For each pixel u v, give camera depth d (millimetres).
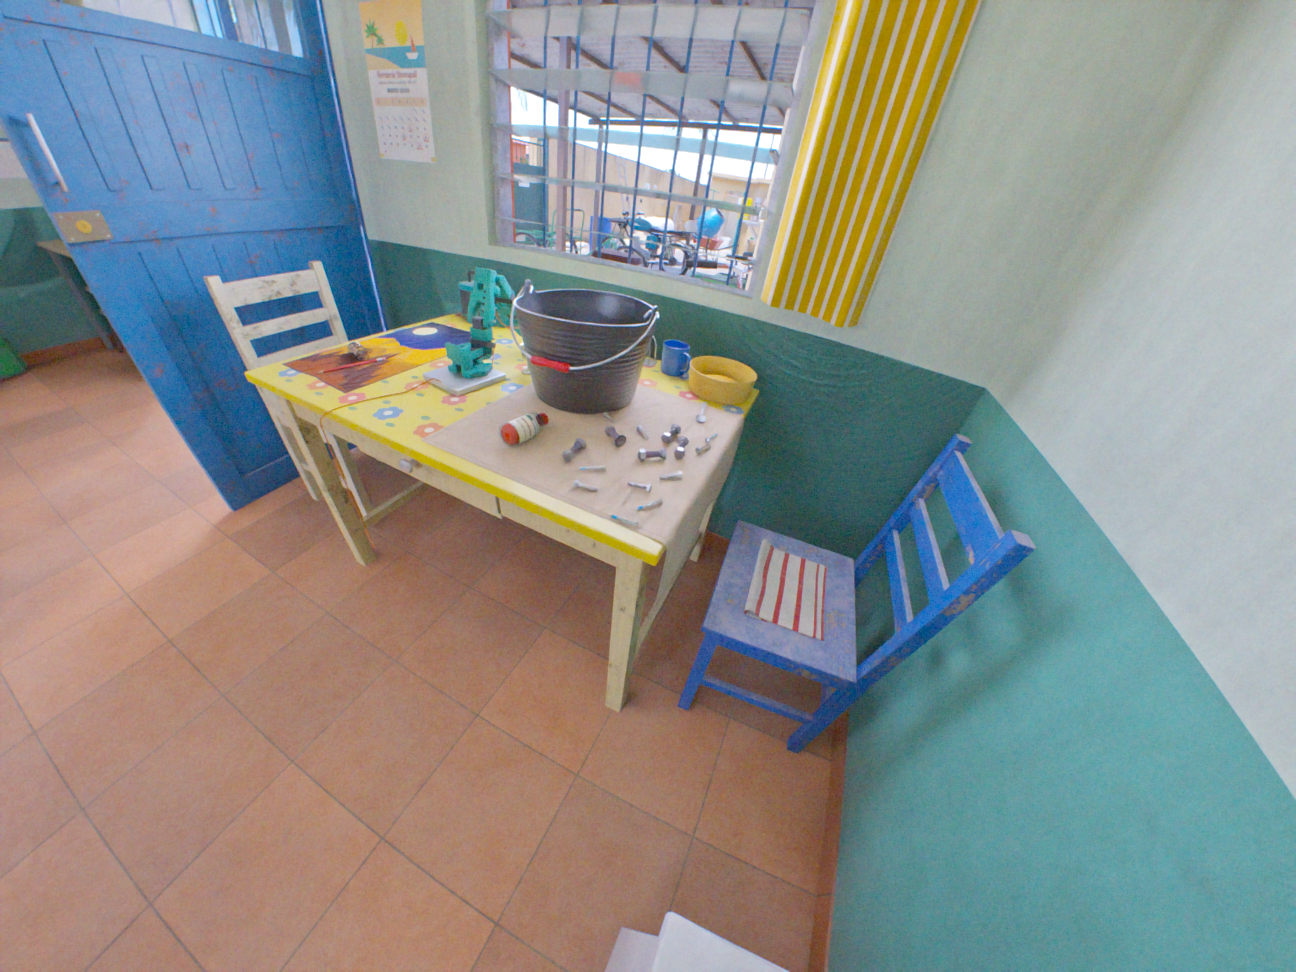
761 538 1110
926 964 466
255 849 702
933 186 809
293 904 653
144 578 1115
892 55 692
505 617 1279
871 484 1262
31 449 1454
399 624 1188
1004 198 768
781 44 3172
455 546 1480
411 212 1367
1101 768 371
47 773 689
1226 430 359
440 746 944
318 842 739
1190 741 301
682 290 1167
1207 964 224
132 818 681
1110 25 565
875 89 730
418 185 1295
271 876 676
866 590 1376
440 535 1510
